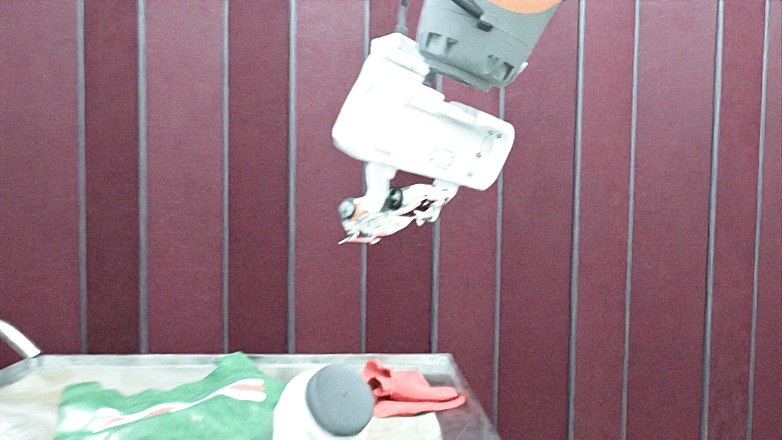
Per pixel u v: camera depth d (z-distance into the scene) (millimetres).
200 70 1571
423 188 470
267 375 981
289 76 1524
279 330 1572
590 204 1613
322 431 551
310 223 1570
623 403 1711
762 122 1694
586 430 1649
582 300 1617
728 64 1613
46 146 1550
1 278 1517
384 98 406
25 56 1518
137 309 1540
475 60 424
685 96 1626
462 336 1628
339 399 567
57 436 712
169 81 1536
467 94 1596
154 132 1525
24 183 1531
